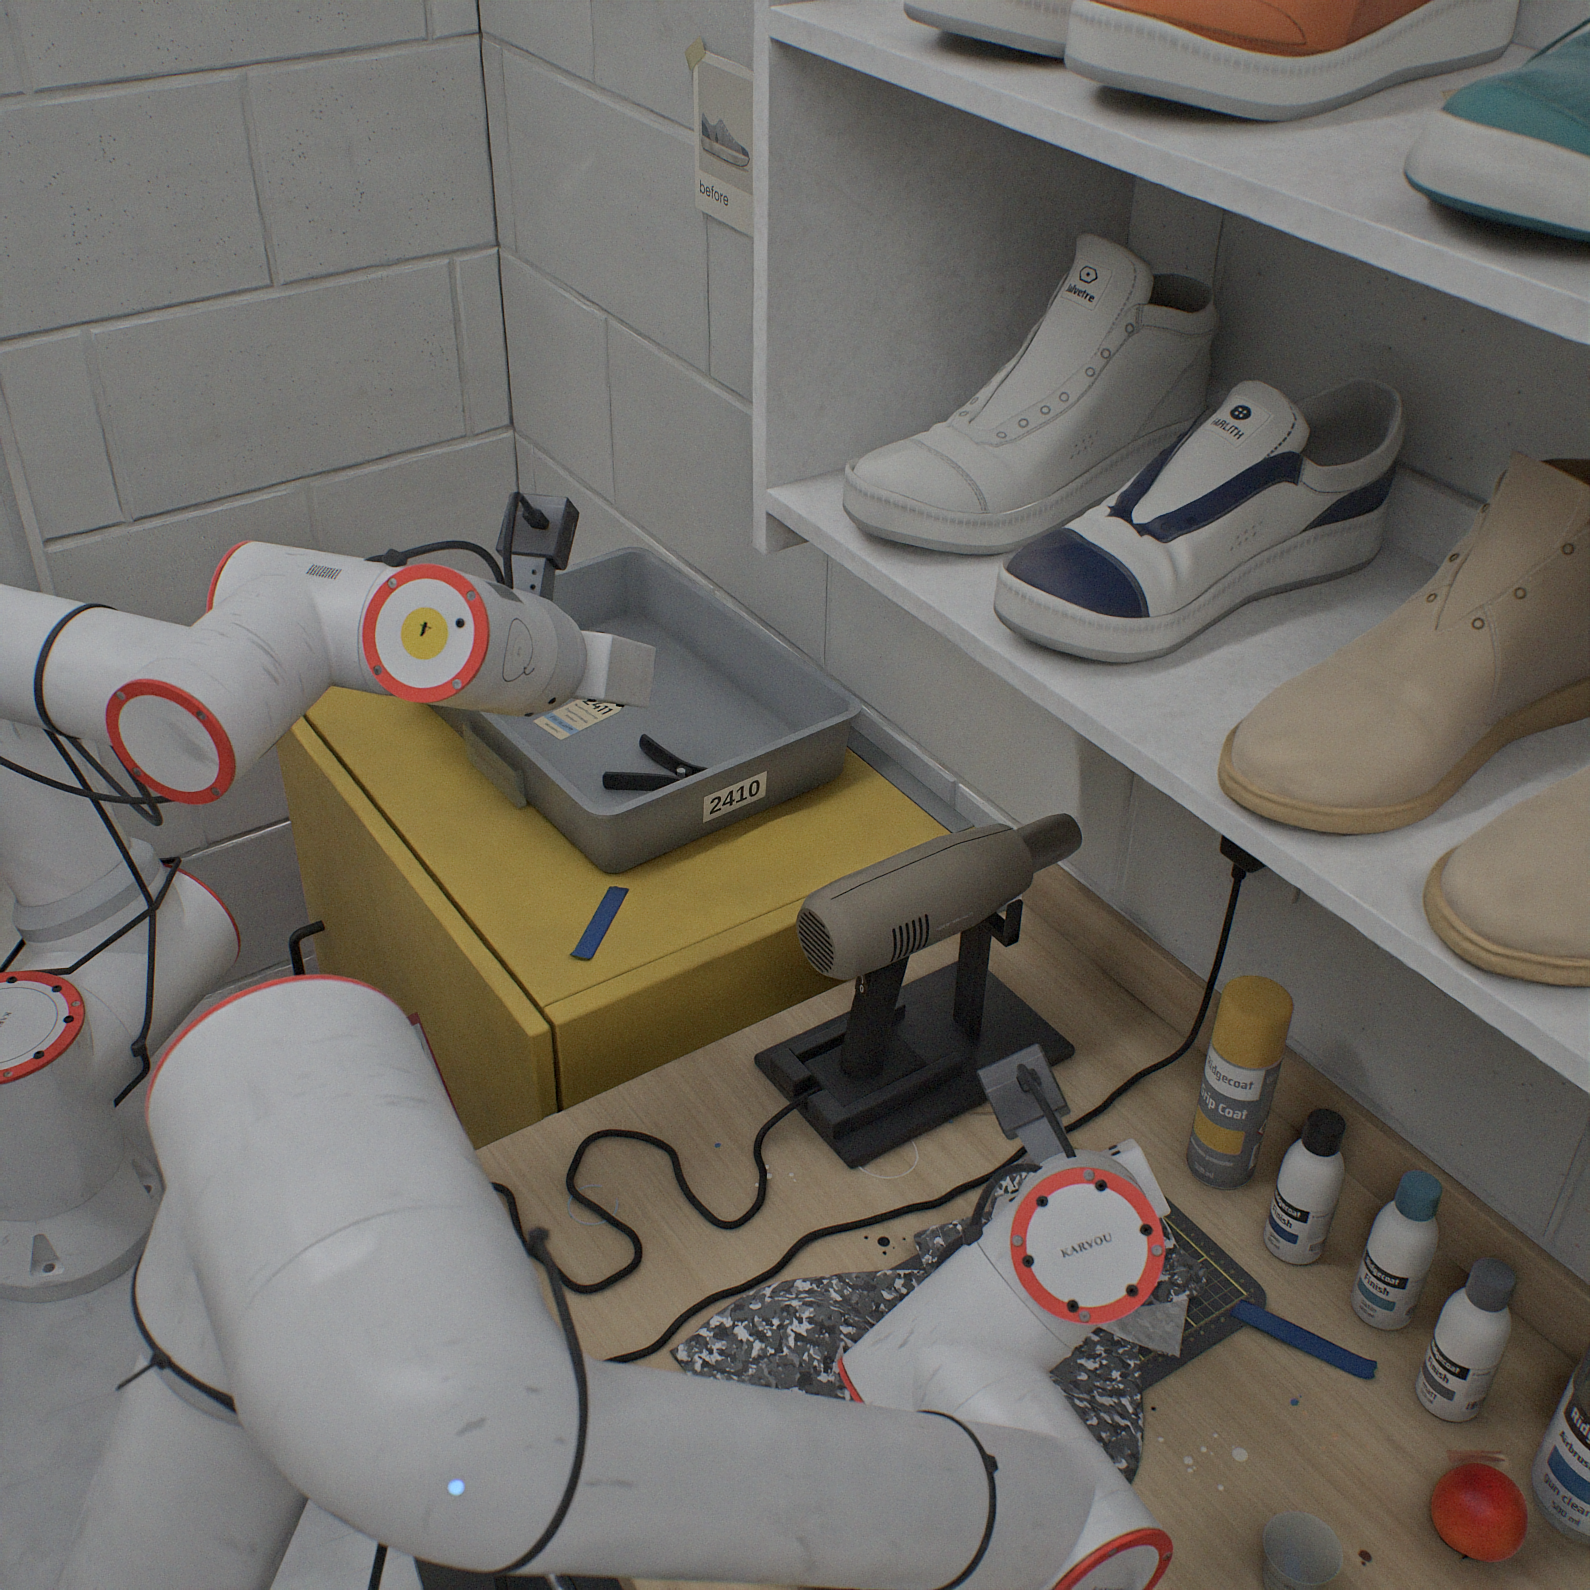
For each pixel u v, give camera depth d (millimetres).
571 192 1939
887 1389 923
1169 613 991
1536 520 882
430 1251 620
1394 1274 1203
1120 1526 837
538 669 1066
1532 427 1026
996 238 1179
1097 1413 1158
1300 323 1144
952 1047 1444
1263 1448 1161
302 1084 678
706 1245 1292
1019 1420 882
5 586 1018
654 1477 640
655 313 1867
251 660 973
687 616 1836
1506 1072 1204
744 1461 677
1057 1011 1498
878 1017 1363
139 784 1101
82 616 988
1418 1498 1133
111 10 1778
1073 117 824
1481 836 815
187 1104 694
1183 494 1007
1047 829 1381
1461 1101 1248
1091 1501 845
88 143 1828
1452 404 1067
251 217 1961
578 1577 1347
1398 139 798
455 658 995
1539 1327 1235
